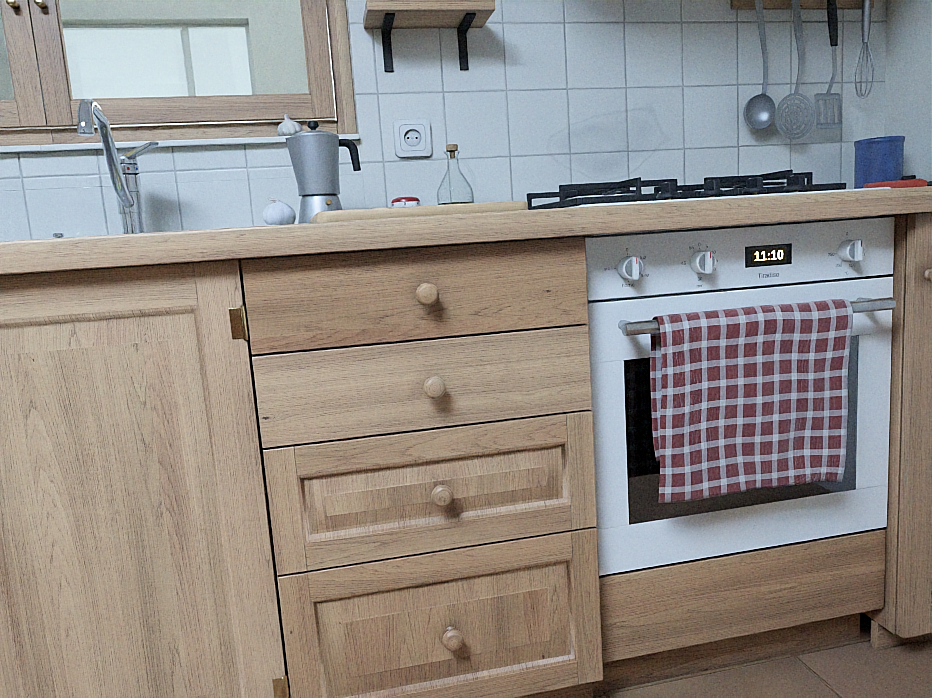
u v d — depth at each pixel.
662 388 1.108
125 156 1.362
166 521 1.006
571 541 1.143
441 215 1.006
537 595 1.144
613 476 1.187
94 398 0.963
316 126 1.335
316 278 1.003
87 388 0.960
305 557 1.054
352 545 1.067
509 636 1.144
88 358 0.955
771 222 1.115
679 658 1.337
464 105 1.603
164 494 1.000
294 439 1.027
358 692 1.109
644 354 1.169
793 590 1.298
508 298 1.066
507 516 1.114
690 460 1.134
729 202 1.093
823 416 1.180
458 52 1.584
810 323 1.148
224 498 1.017
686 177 1.739
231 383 0.998
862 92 1.752
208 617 1.038
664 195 1.159
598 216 1.052
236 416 1.005
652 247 1.146
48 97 1.460
